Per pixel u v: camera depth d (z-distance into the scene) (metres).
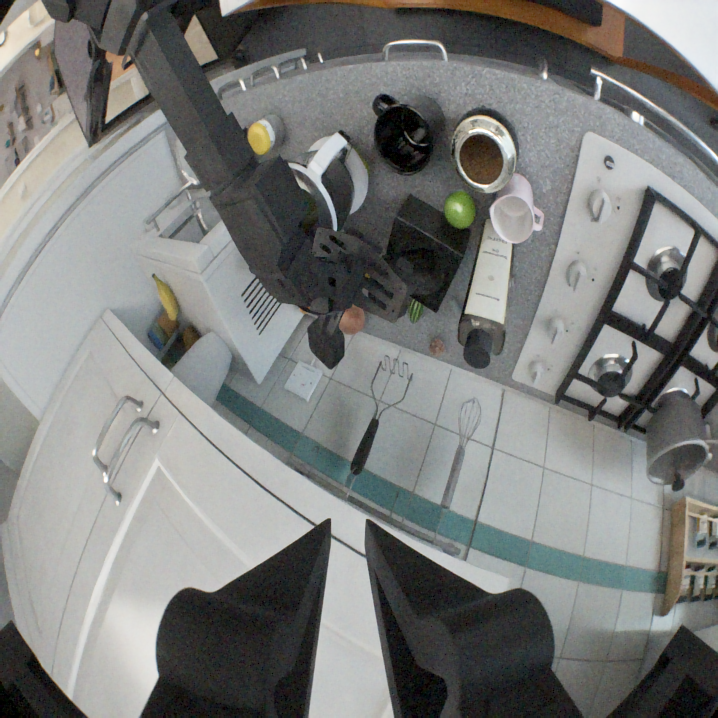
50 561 0.211
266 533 0.278
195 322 0.689
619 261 0.332
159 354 0.851
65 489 0.302
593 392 0.525
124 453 0.343
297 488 0.308
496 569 0.465
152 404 0.392
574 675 0.283
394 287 0.320
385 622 0.066
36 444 0.361
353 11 0.857
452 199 0.403
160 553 0.261
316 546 0.075
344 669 0.198
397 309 0.324
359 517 0.285
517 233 0.372
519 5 0.507
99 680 0.124
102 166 0.470
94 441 0.360
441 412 0.676
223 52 1.005
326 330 0.352
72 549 0.238
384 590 0.068
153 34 0.082
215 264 0.510
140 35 0.080
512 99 0.292
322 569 0.077
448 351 0.710
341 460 0.642
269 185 0.170
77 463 0.334
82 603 0.190
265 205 0.171
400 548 0.076
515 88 0.279
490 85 0.295
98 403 0.411
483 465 0.591
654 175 0.214
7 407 0.460
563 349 0.510
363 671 0.197
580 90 0.378
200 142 0.146
